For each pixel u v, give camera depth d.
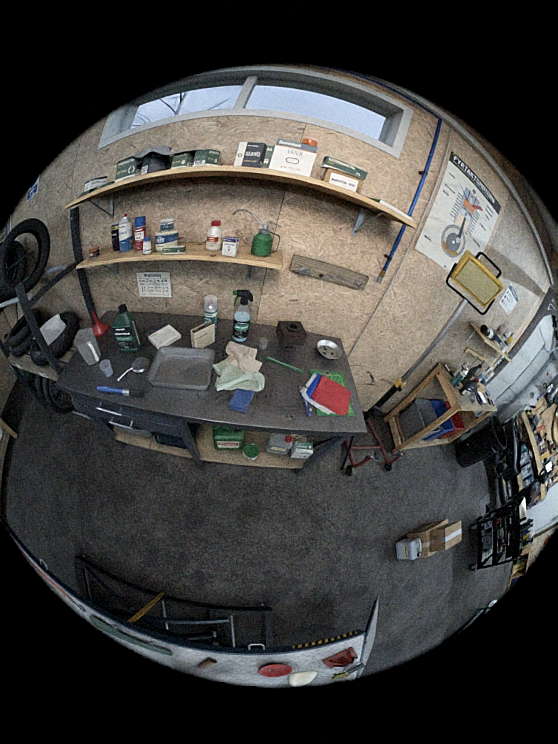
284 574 0.906
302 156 0.350
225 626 0.490
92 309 0.849
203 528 1.031
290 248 0.771
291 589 0.821
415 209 0.541
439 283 0.823
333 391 0.866
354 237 0.711
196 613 0.524
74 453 0.975
